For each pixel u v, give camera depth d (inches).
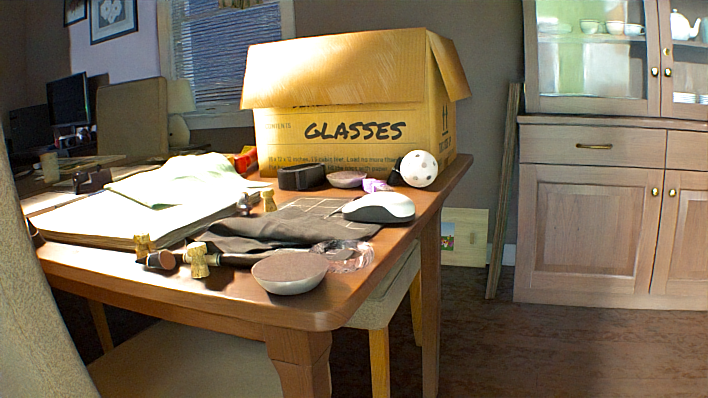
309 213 29.53
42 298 13.02
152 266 21.61
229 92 109.37
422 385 58.18
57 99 121.47
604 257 70.26
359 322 44.46
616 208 67.63
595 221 69.38
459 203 95.92
